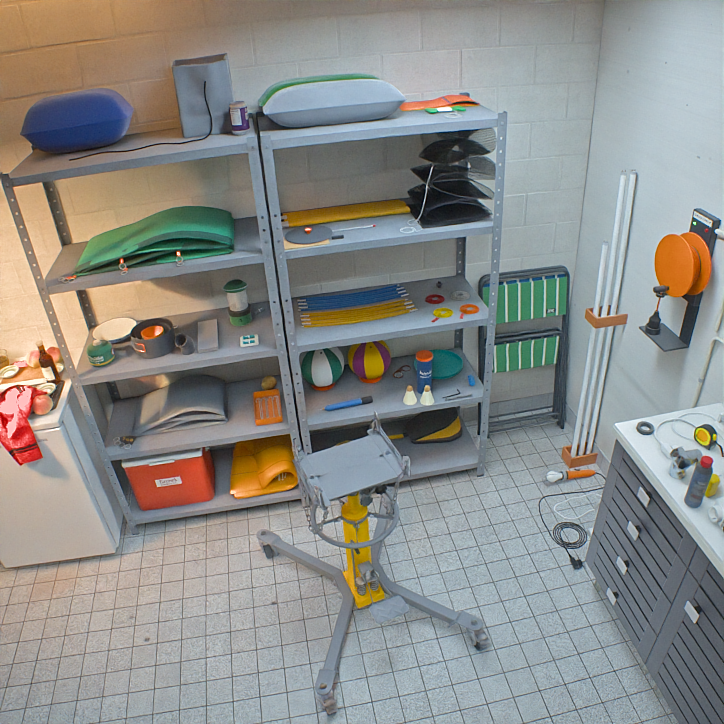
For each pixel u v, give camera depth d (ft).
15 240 8.242
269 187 7.082
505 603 8.288
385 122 7.185
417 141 8.559
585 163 9.175
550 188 9.308
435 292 9.373
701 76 6.398
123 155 6.801
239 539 9.540
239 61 7.562
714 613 5.449
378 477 7.062
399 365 10.251
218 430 9.121
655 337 7.665
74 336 9.217
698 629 5.727
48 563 9.256
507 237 9.649
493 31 7.888
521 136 8.772
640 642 6.895
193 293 9.212
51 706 7.307
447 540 9.290
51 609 8.539
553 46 8.121
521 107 8.533
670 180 7.291
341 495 6.860
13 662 7.833
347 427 11.142
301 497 9.883
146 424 9.119
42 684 7.560
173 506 9.749
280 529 9.673
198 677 7.612
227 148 6.761
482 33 7.881
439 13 7.652
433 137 8.062
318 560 8.728
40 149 7.049
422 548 9.196
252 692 7.418
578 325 10.395
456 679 7.416
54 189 7.952
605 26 7.995
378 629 8.092
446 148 7.522
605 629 7.811
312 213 8.503
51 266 8.553
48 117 6.817
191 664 7.770
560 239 9.833
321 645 7.936
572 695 7.109
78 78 7.294
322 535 7.385
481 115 7.275
